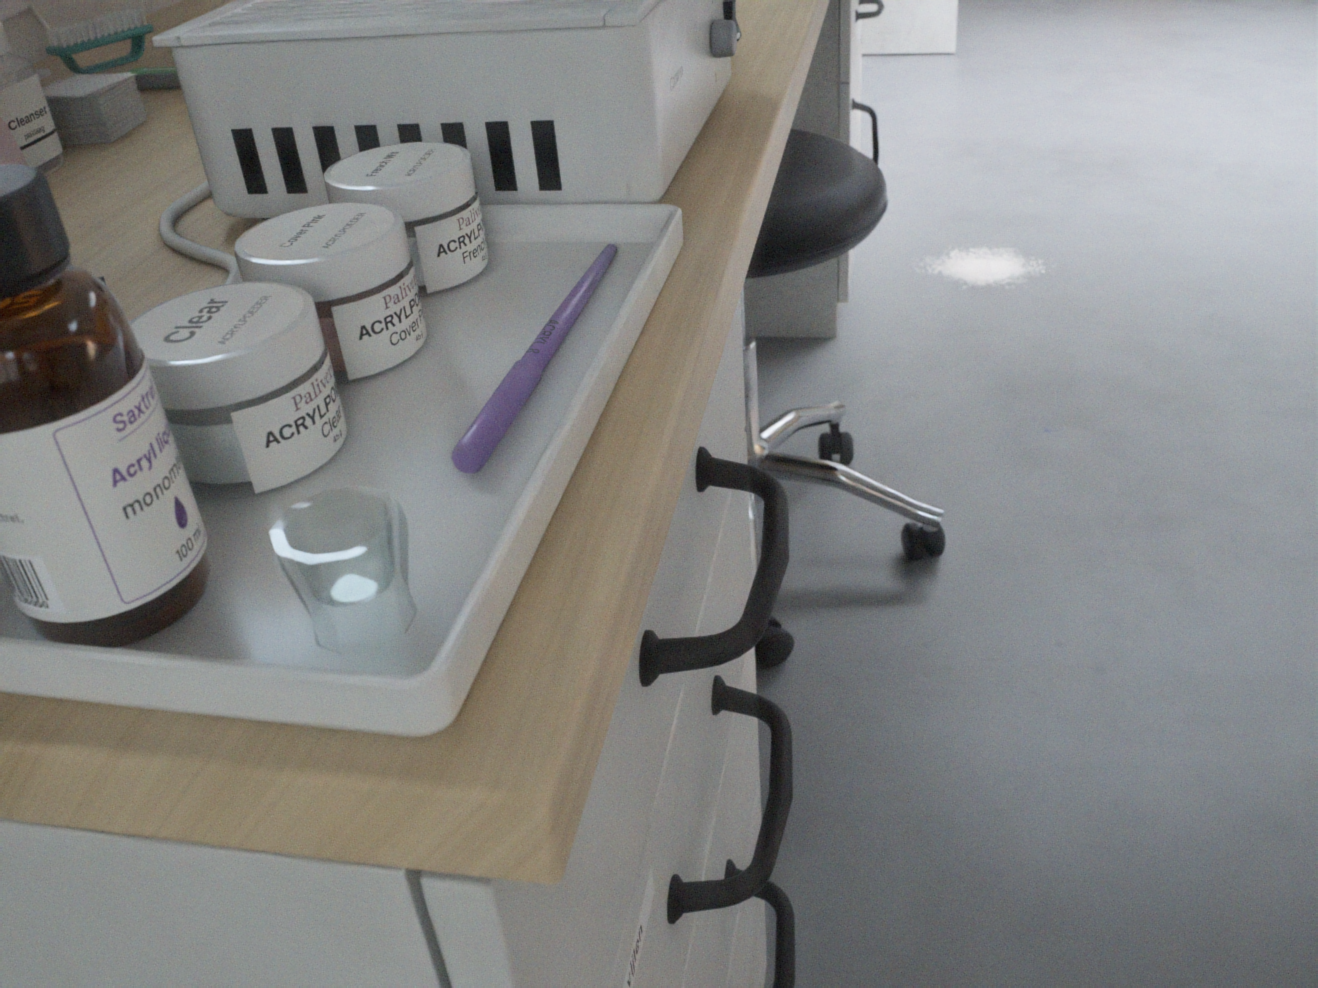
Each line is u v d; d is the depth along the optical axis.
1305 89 3.148
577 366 0.396
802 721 1.308
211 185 0.537
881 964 1.046
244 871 0.278
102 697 0.272
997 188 2.659
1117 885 1.095
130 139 0.706
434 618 0.289
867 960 1.051
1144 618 1.406
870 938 1.070
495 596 0.281
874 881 1.122
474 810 0.248
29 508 0.258
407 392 0.390
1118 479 1.655
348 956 0.291
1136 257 2.287
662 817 0.476
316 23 0.490
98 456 0.259
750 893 0.503
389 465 0.351
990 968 1.034
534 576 0.307
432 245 0.445
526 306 0.440
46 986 0.332
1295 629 1.367
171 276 0.507
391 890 0.271
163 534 0.280
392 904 0.274
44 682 0.274
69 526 0.262
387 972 0.292
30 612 0.278
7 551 0.267
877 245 2.428
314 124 0.505
